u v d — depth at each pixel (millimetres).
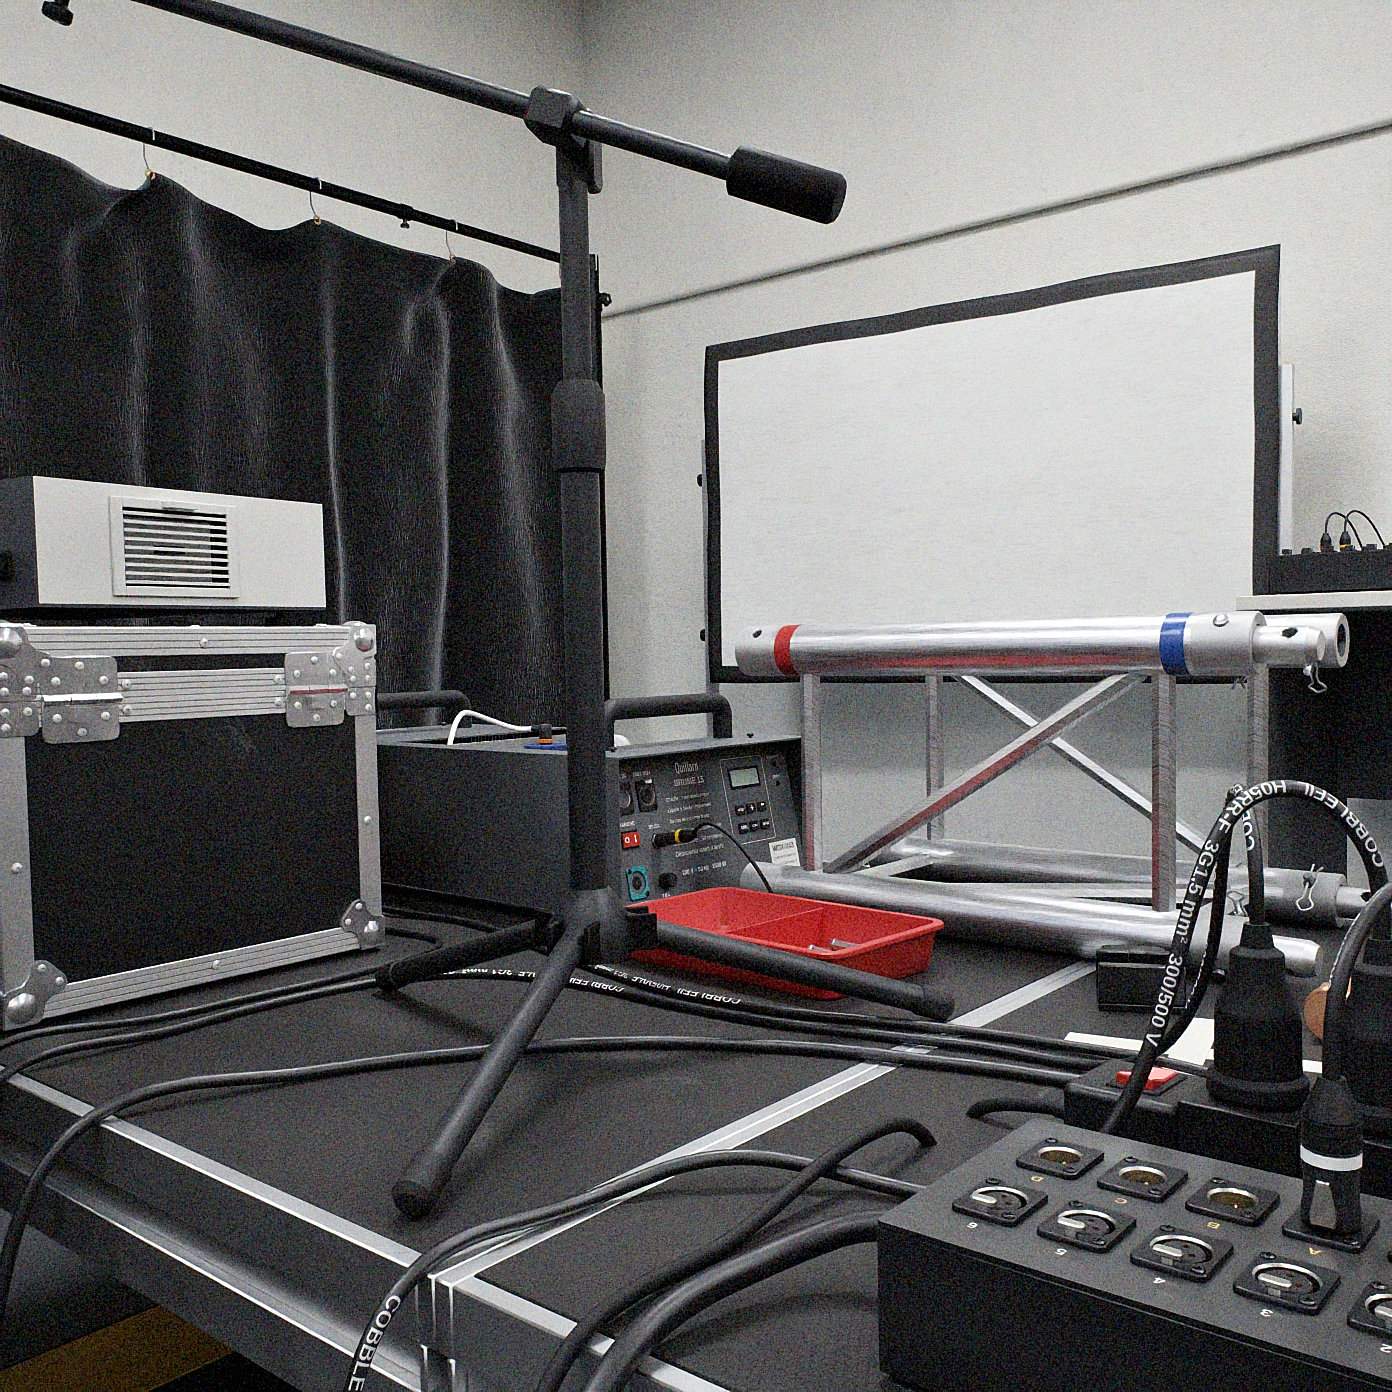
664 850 1299
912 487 3018
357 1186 666
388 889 1499
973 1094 784
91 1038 934
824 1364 493
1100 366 2758
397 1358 600
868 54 3501
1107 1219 473
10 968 944
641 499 4102
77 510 1032
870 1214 548
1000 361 2889
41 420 2645
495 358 3502
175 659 1038
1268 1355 392
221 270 3003
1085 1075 690
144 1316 1245
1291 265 2852
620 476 4154
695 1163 653
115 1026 944
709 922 1234
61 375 2676
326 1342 624
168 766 1035
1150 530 2713
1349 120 2765
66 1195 799
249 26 854
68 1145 754
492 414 3497
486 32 3859
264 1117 768
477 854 1359
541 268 4042
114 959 1004
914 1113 754
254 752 1093
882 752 3582
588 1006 993
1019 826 3331
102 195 2684
